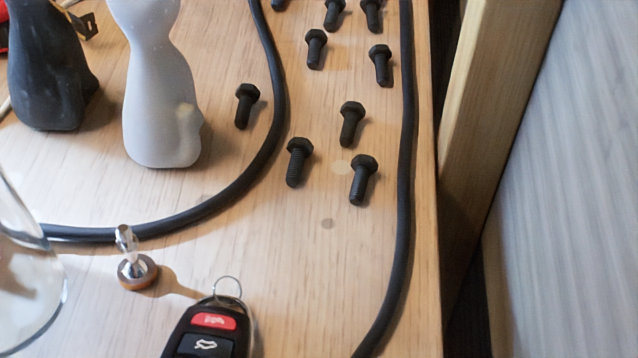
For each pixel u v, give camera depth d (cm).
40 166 35.6
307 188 35.3
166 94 33.0
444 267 43.3
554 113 28.1
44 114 36.0
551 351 26.1
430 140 38.0
